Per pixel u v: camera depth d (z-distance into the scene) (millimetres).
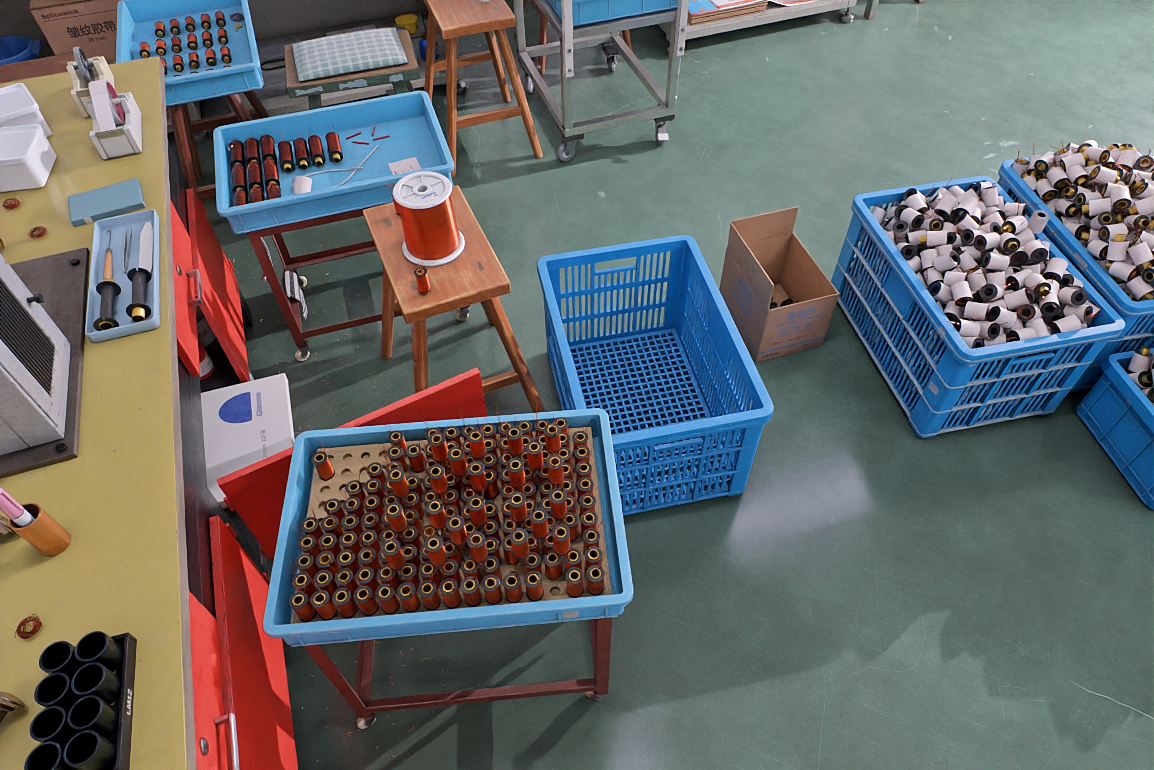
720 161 2815
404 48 2446
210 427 1801
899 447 2011
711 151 2856
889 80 3154
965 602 1742
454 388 1531
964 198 2014
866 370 2178
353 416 2097
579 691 1535
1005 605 1736
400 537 1274
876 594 1757
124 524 1025
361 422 1463
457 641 1700
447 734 1578
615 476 1310
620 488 1938
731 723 1584
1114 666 1648
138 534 1015
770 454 2002
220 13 2405
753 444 1747
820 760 1538
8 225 1424
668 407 2093
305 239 2568
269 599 1178
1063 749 1545
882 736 1565
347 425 1458
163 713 871
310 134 2079
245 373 1915
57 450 1082
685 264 2059
